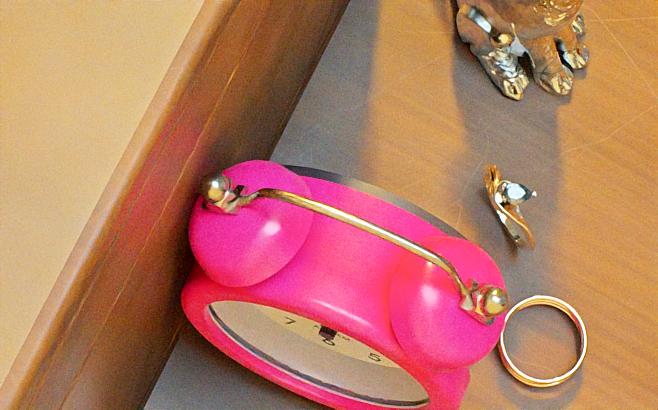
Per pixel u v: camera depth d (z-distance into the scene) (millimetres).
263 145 353
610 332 363
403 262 294
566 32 369
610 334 363
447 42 379
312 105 374
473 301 289
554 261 367
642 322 364
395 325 293
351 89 376
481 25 363
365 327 296
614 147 374
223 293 306
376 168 371
